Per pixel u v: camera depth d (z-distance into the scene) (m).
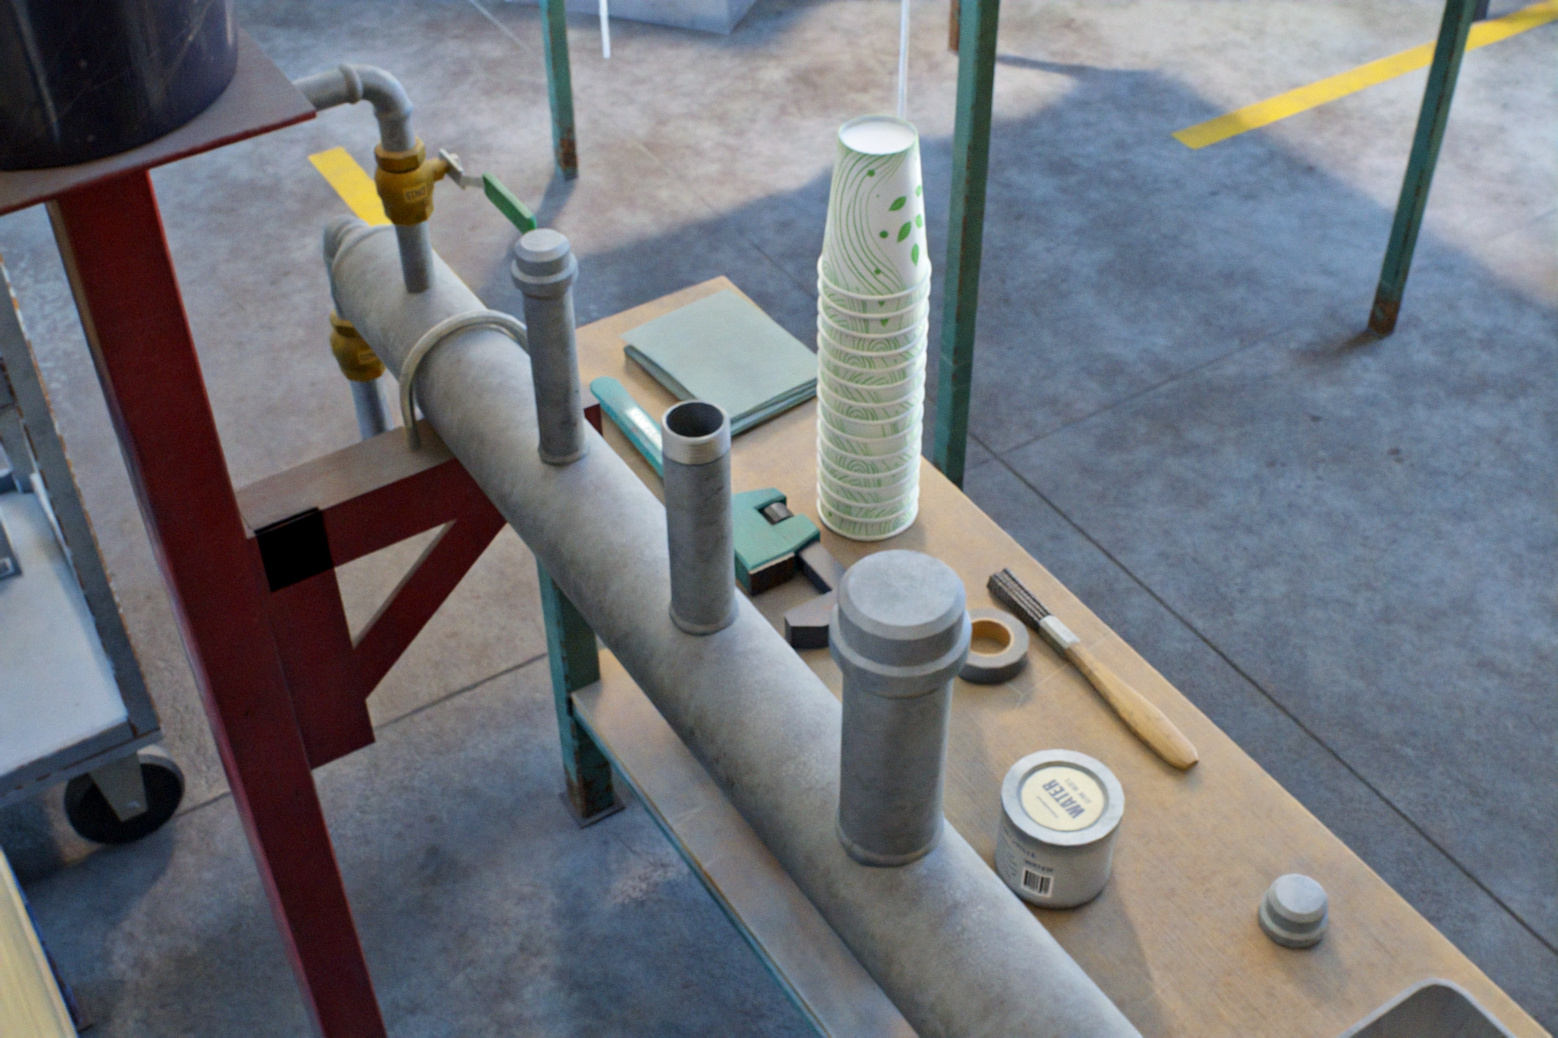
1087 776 1.142
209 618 1.122
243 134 0.892
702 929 1.809
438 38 3.242
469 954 1.786
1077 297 2.625
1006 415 2.421
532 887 1.848
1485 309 2.606
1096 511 2.277
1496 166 2.908
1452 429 2.398
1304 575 2.188
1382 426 2.403
